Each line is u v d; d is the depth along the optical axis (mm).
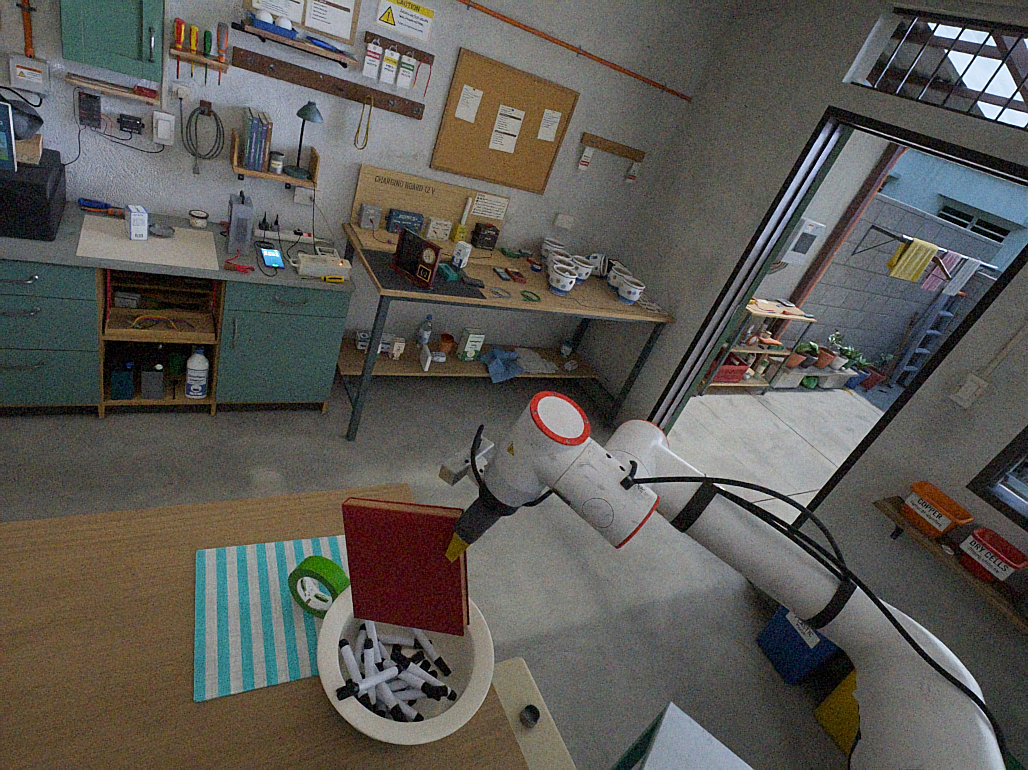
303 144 2458
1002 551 1991
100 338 2127
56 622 888
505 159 2921
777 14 2780
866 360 6463
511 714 1575
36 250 1855
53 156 2021
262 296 2295
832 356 5432
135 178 2255
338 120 2464
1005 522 2014
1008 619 1849
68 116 2051
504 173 2966
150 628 928
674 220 3308
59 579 943
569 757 1534
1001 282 2033
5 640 845
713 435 4077
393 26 2342
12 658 830
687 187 3232
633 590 2539
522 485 674
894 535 2308
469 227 3032
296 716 894
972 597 2091
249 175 2281
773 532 678
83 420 2278
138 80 2079
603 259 3416
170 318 2347
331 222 2718
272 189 2510
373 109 2501
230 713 867
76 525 1029
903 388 6844
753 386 5168
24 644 849
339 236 2778
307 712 904
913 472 2258
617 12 2736
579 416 665
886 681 583
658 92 3107
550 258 3088
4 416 2166
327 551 1161
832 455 4500
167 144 2206
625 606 2444
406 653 1026
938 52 3154
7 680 806
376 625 1044
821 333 5599
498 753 952
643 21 2823
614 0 2695
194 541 1083
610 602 2434
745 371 4727
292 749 855
